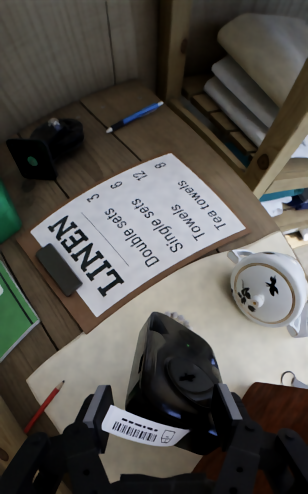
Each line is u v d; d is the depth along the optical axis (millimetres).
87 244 242
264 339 311
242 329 304
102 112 146
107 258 253
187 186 223
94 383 307
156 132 177
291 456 81
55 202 212
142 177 211
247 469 70
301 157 210
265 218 250
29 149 126
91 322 278
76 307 270
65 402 309
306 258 1032
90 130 161
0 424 264
